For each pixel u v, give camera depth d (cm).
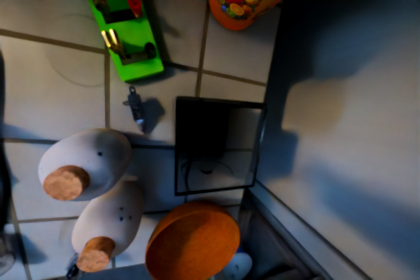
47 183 8.0
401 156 14.4
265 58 18.2
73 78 13.3
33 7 11.3
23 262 16.2
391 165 15.0
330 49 21.9
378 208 15.7
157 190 18.6
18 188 14.2
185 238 20.5
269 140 34.2
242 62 17.5
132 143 16.3
